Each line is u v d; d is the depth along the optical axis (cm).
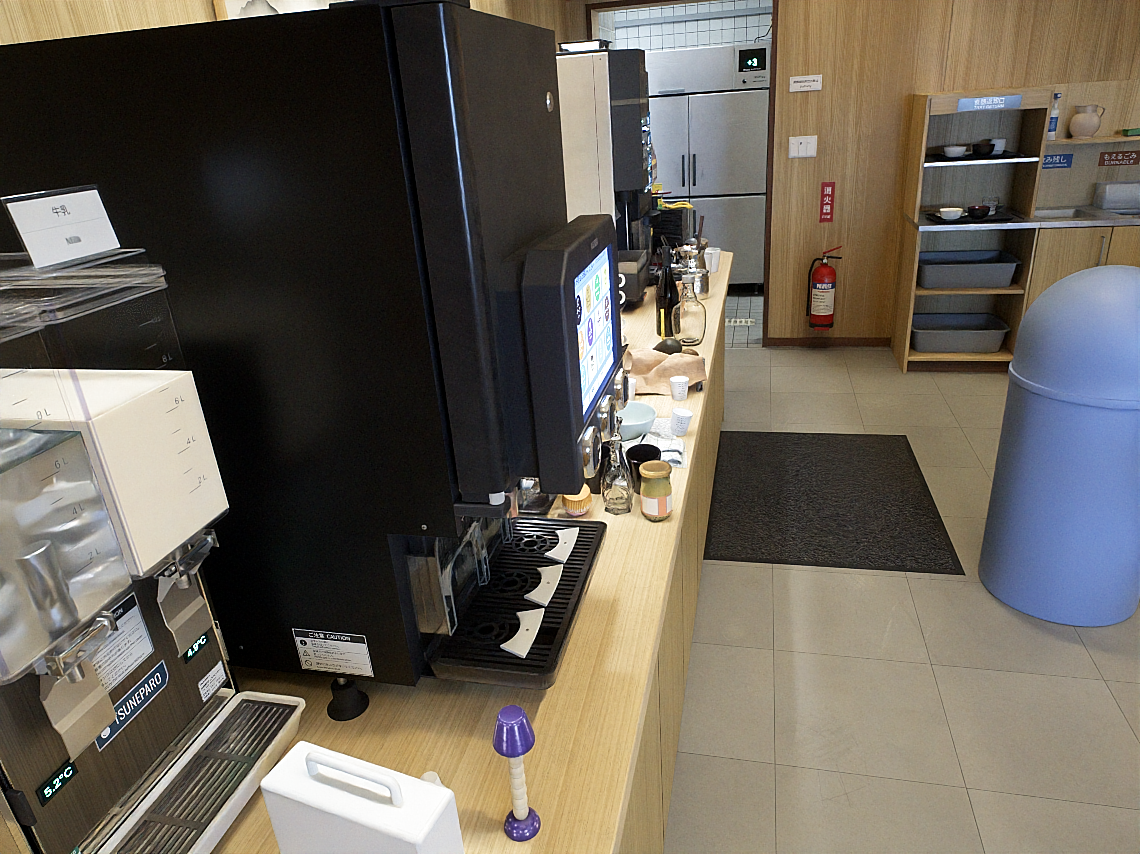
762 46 566.1
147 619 84.0
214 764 88.5
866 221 470.9
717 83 582.6
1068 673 219.7
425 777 92.0
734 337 538.5
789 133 461.2
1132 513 221.3
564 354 80.7
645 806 134.6
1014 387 233.5
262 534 95.3
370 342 81.0
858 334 498.9
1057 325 215.3
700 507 249.2
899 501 314.2
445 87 68.9
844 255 481.6
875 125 449.3
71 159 80.4
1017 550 241.3
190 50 72.8
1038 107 393.3
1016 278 433.8
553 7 433.2
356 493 89.4
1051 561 233.7
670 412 199.4
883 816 181.3
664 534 144.4
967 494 316.5
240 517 95.0
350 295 79.3
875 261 478.9
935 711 210.0
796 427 390.1
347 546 92.9
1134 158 425.0
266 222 78.2
